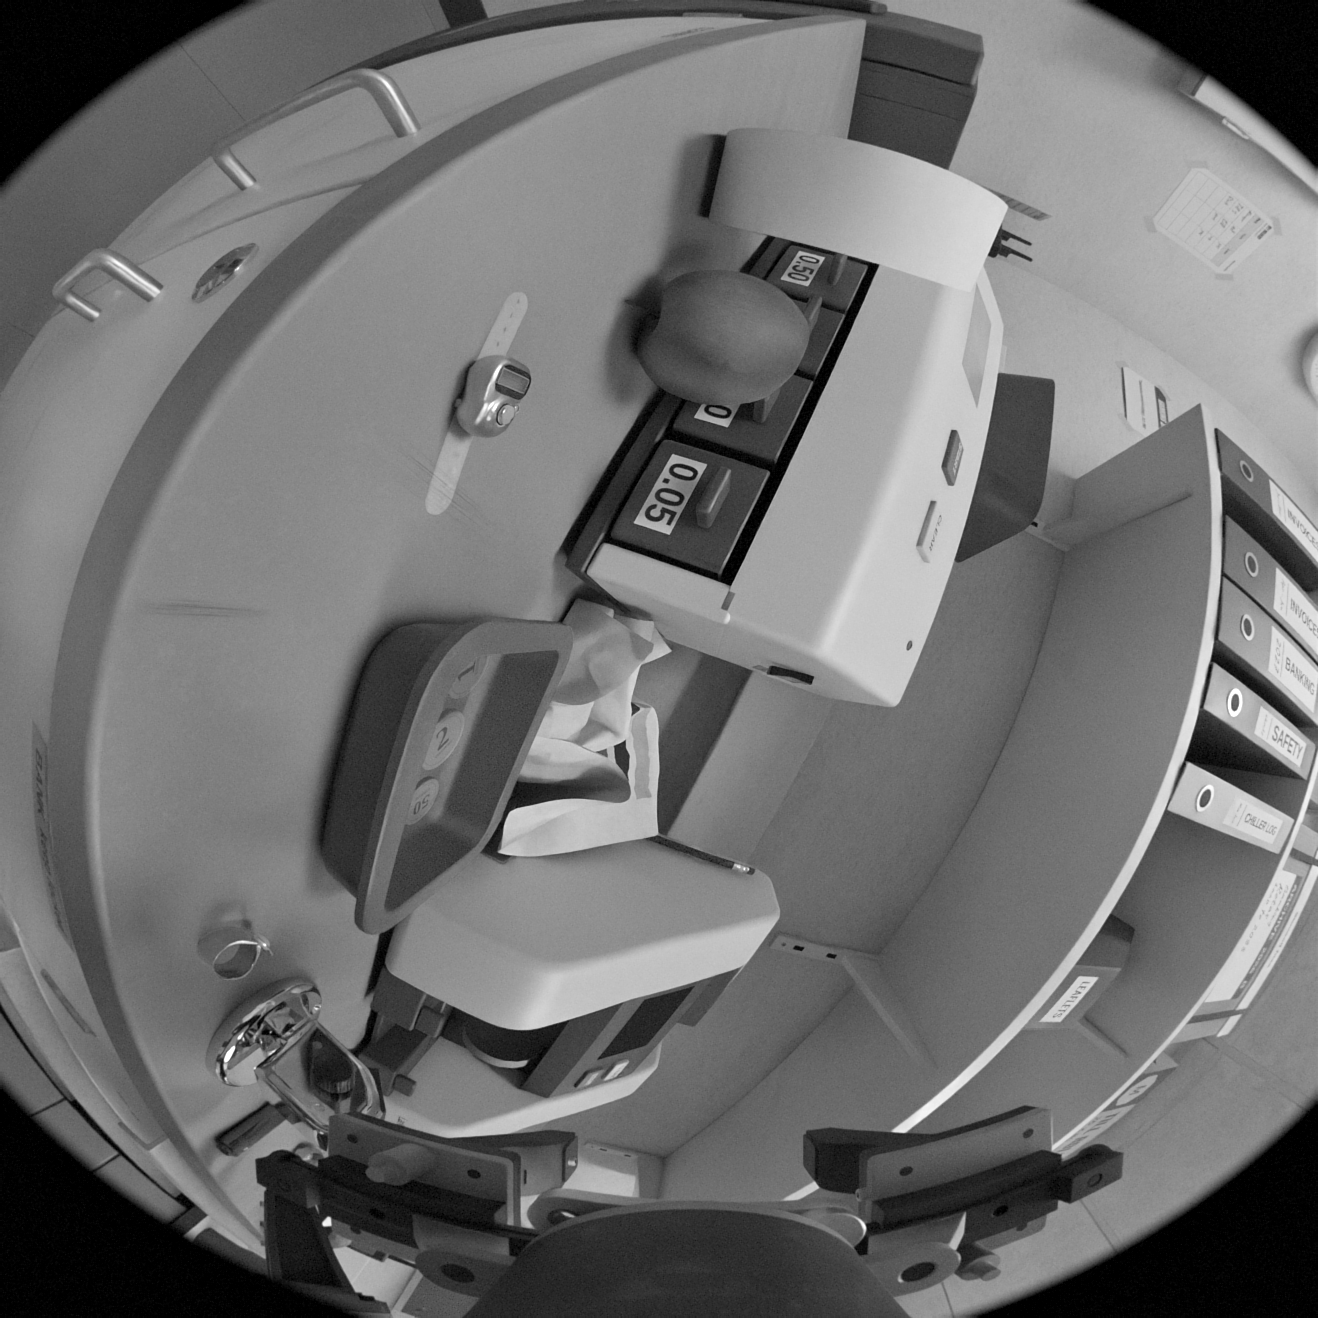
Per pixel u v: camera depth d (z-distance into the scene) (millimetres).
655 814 346
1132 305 538
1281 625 262
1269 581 266
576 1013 197
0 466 101
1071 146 264
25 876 65
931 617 296
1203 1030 203
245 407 55
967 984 344
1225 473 283
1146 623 363
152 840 59
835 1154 65
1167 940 332
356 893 117
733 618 204
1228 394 543
